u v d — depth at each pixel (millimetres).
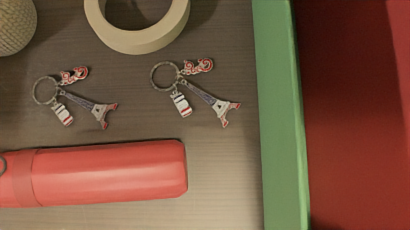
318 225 349
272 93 284
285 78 227
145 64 403
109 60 405
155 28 385
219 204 371
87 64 405
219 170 378
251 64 399
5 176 331
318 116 358
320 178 350
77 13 418
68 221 372
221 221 368
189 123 389
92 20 389
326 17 349
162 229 368
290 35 213
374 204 281
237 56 402
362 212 293
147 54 405
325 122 347
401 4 260
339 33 330
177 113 391
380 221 273
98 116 390
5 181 331
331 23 342
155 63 403
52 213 374
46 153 343
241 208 370
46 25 416
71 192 333
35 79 403
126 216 371
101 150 342
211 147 383
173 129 388
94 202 348
